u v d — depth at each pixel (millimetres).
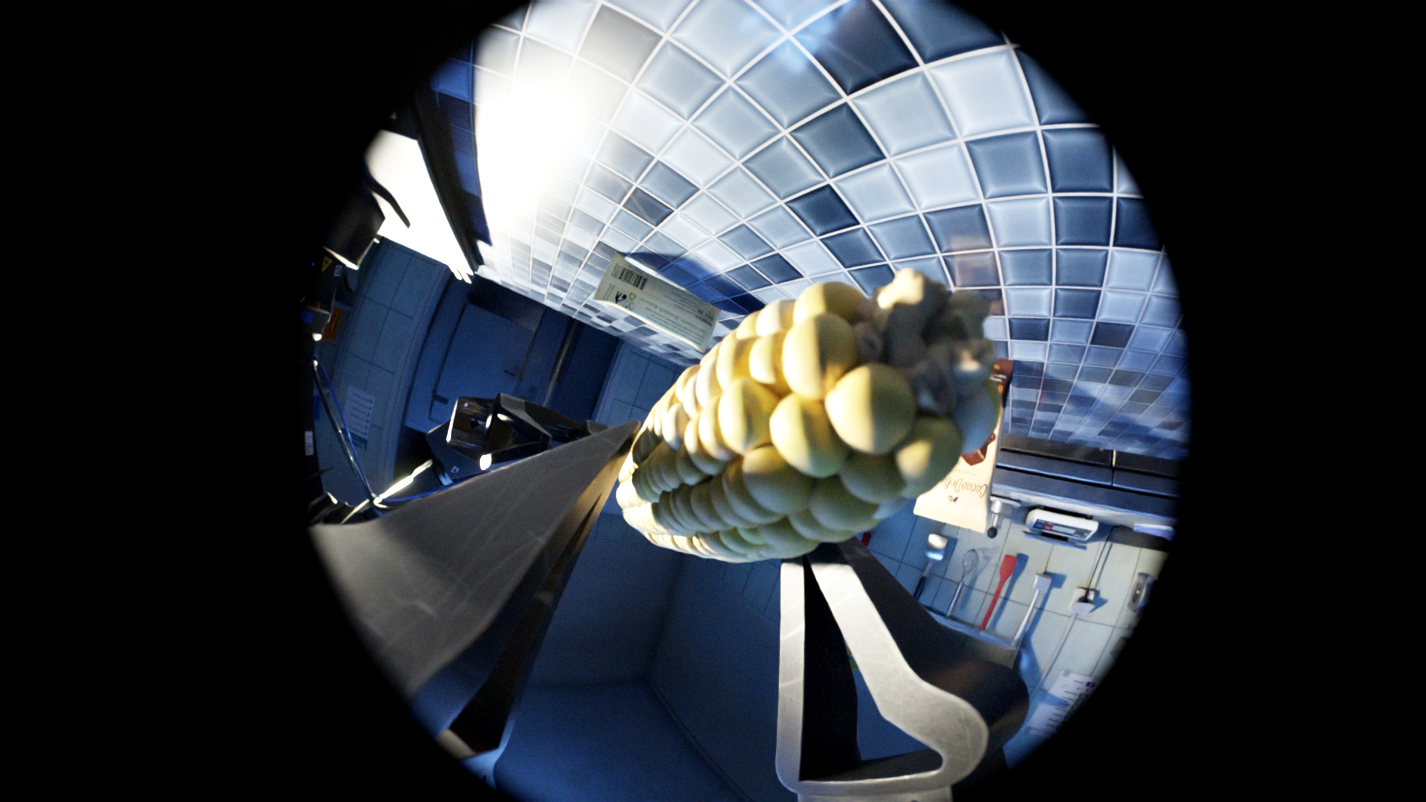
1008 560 726
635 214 234
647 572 1971
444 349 2694
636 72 94
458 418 167
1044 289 138
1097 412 219
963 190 112
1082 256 94
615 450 56
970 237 140
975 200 114
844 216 174
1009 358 239
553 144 150
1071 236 90
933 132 90
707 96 109
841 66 75
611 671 1788
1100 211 62
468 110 98
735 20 62
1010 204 102
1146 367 110
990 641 655
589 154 162
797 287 286
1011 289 159
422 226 205
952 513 244
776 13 56
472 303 2803
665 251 289
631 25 64
